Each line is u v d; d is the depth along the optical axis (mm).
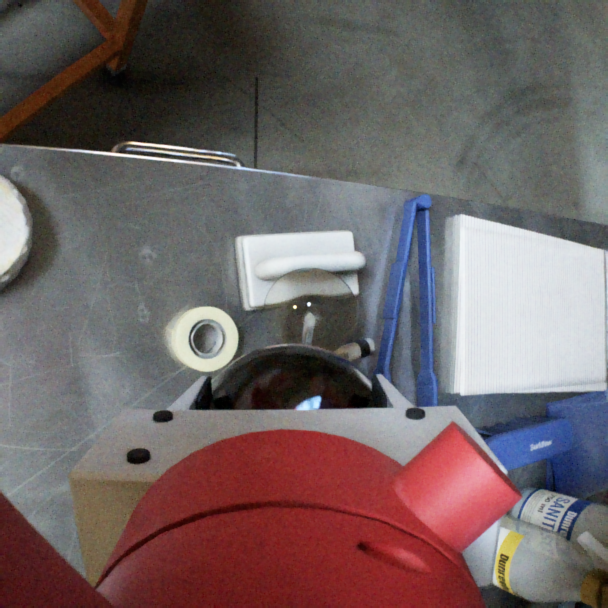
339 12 1562
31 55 1163
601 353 715
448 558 82
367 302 554
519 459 569
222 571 63
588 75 2142
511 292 633
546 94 1988
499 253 627
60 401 418
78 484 124
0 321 399
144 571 69
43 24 1175
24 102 975
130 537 85
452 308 600
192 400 209
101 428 431
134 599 63
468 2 1822
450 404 599
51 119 1185
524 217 669
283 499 79
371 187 563
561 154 2005
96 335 433
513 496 85
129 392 444
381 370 536
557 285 675
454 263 603
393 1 1661
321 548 68
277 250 487
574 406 692
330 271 466
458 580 76
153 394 453
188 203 474
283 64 1468
